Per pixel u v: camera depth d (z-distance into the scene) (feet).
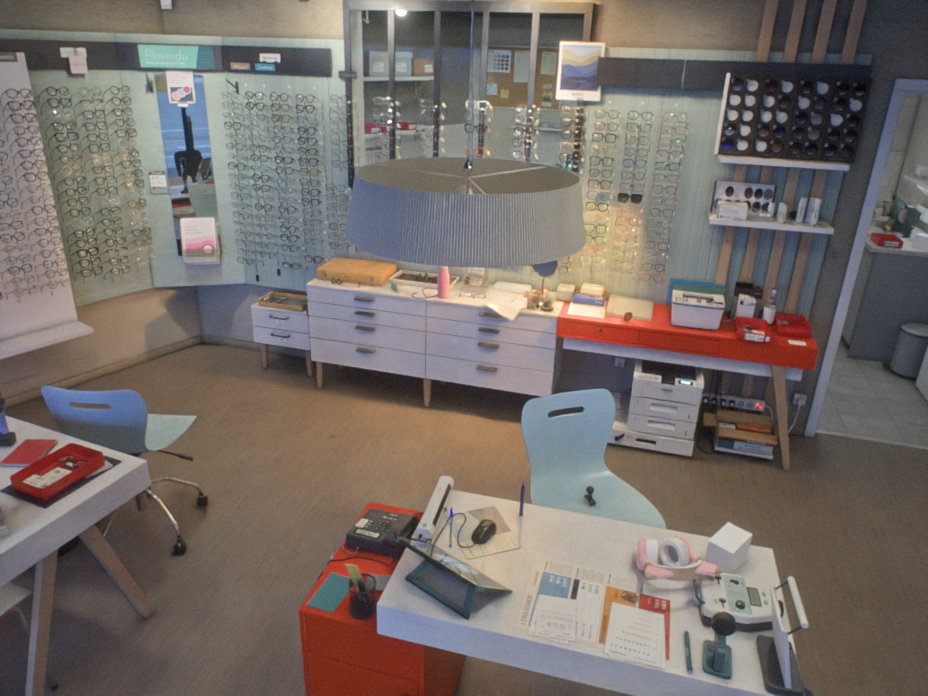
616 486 9.257
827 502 11.964
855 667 8.708
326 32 13.842
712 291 12.951
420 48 21.281
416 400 15.020
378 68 18.978
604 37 12.451
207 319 17.361
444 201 4.685
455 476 12.377
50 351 14.651
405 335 14.130
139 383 15.392
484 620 6.050
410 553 6.828
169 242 15.704
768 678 5.471
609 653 5.741
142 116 14.591
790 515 11.591
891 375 16.931
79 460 7.978
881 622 9.423
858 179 12.140
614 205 13.350
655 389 12.815
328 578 6.955
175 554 10.280
